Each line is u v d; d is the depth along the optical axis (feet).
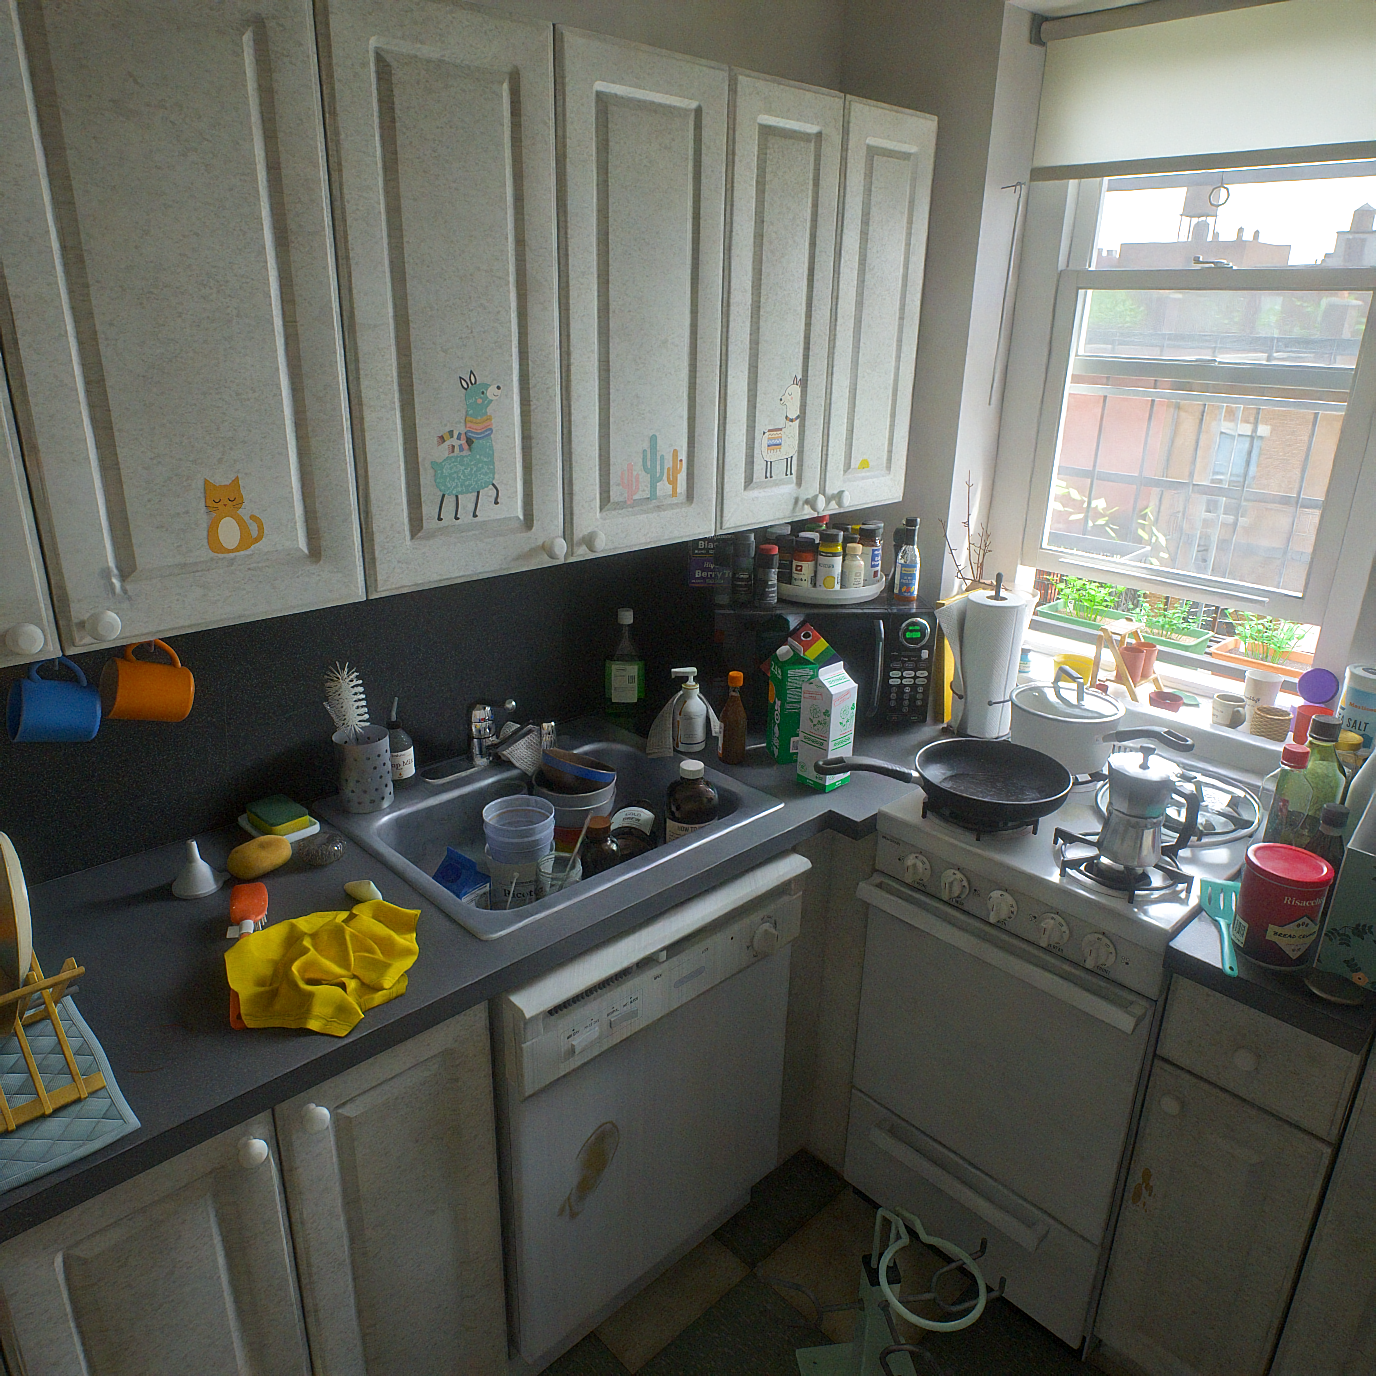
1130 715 6.590
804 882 5.826
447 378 4.657
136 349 3.759
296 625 5.562
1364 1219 4.491
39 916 4.737
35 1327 3.466
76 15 3.377
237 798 5.590
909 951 5.920
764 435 6.213
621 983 4.997
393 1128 4.343
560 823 6.107
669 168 5.202
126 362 3.748
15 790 4.814
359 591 4.636
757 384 6.057
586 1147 5.190
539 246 4.804
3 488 3.587
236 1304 4.043
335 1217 4.252
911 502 7.705
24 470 3.636
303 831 5.456
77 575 3.822
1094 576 7.414
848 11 7.163
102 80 3.473
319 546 4.451
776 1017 6.126
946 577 7.701
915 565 6.908
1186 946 4.706
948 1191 5.912
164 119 3.628
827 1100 6.780
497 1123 4.954
